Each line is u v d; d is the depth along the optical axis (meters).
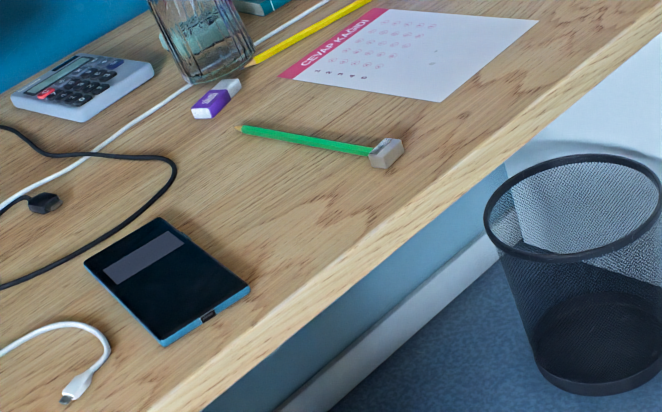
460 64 0.898
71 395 0.654
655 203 1.504
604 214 1.710
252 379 1.589
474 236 1.862
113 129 1.007
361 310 1.713
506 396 1.603
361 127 0.855
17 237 0.873
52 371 0.691
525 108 0.800
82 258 0.809
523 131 0.802
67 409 0.651
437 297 1.811
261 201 0.801
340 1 1.118
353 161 0.810
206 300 0.692
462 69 0.889
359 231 0.723
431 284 1.793
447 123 0.817
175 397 0.637
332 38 1.035
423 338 1.778
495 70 0.870
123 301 0.723
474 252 1.850
